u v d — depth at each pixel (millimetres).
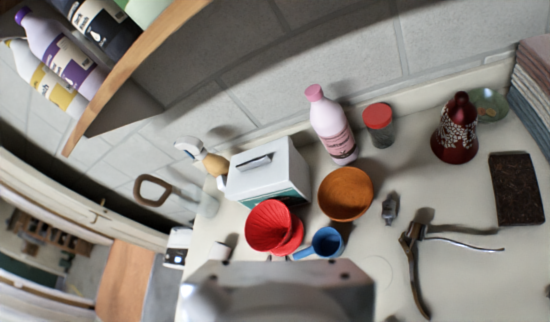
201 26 364
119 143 709
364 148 506
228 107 541
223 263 146
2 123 626
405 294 297
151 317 1652
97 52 395
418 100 442
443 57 362
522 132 296
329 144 449
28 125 635
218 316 68
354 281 107
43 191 911
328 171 527
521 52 248
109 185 1068
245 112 555
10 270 2462
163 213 1363
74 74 259
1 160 630
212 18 351
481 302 218
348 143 449
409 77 420
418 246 329
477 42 314
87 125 270
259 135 625
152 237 1298
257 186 443
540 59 200
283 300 71
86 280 2857
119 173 919
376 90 462
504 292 203
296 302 70
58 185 802
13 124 632
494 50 315
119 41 238
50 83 282
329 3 318
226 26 365
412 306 279
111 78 200
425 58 373
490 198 291
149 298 1810
